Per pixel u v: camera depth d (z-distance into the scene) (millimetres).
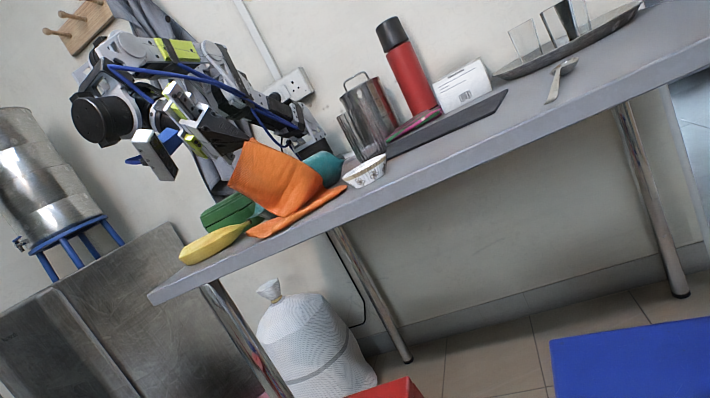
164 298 635
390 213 1234
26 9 1324
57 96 1426
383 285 1340
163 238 1397
